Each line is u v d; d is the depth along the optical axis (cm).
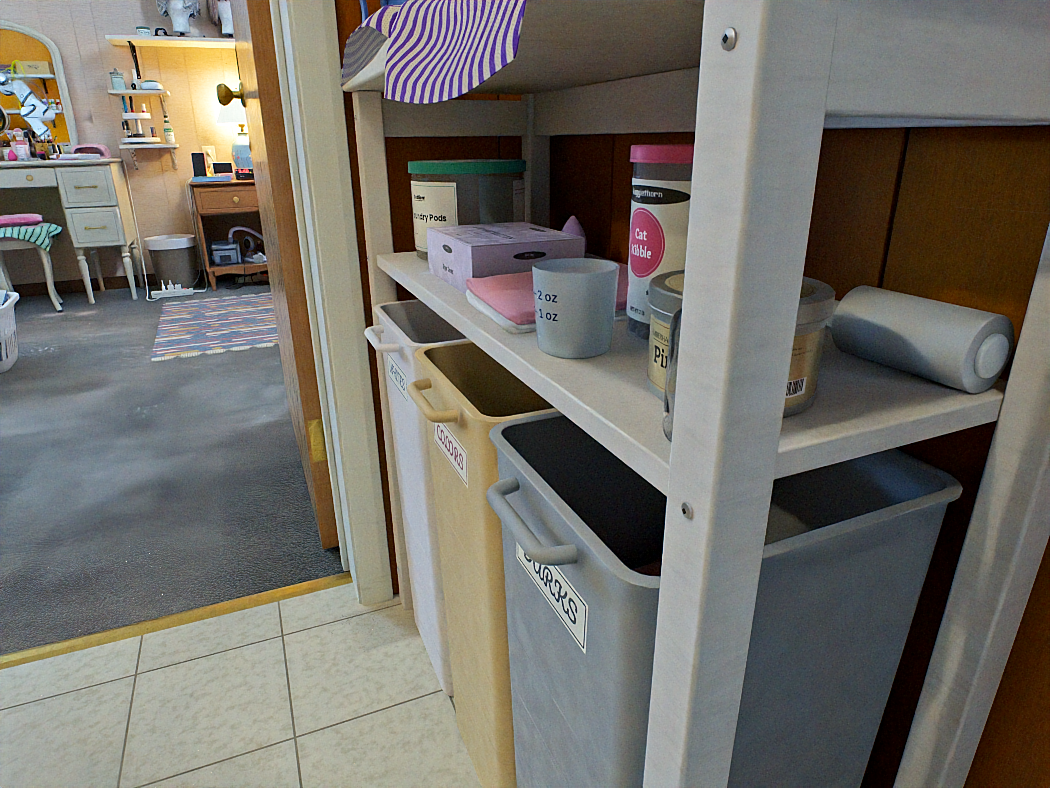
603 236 95.3
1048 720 46.8
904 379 43.9
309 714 97.0
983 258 46.4
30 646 110.1
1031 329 38.7
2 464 174.3
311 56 87.8
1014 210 44.0
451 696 100.1
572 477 59.9
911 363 43.0
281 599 121.7
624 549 65.3
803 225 25.1
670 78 67.4
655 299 39.1
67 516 149.5
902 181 51.3
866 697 49.8
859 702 49.7
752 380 26.7
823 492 56.6
